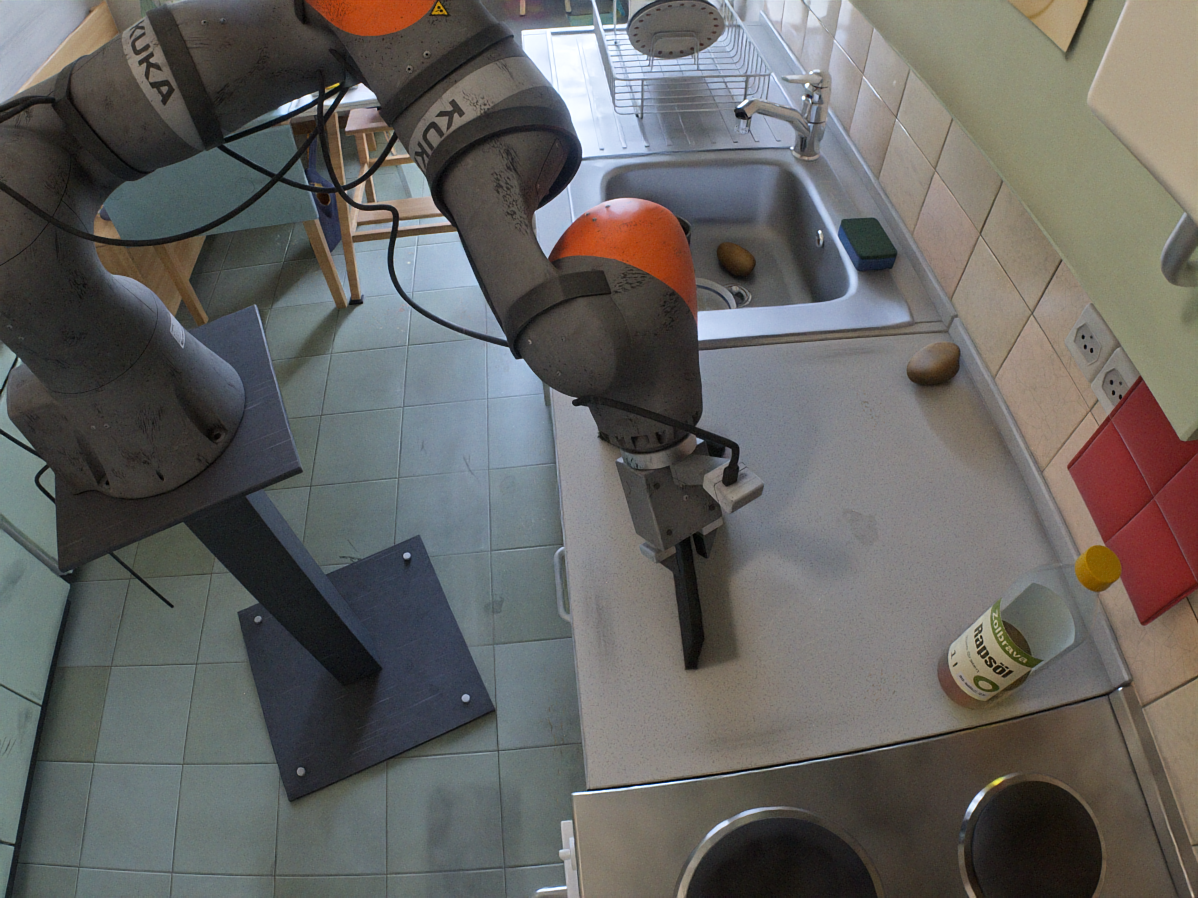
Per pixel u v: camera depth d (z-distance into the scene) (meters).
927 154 1.010
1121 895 0.565
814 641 0.744
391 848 1.398
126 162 0.613
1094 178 0.284
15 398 0.727
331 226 2.467
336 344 2.256
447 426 2.054
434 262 2.480
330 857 1.382
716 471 0.583
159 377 0.766
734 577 0.791
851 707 0.700
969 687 0.657
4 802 1.258
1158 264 0.254
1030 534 0.811
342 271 2.467
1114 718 0.672
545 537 1.839
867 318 1.027
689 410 0.617
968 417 0.917
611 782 0.664
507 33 0.560
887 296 1.055
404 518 1.876
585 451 0.894
